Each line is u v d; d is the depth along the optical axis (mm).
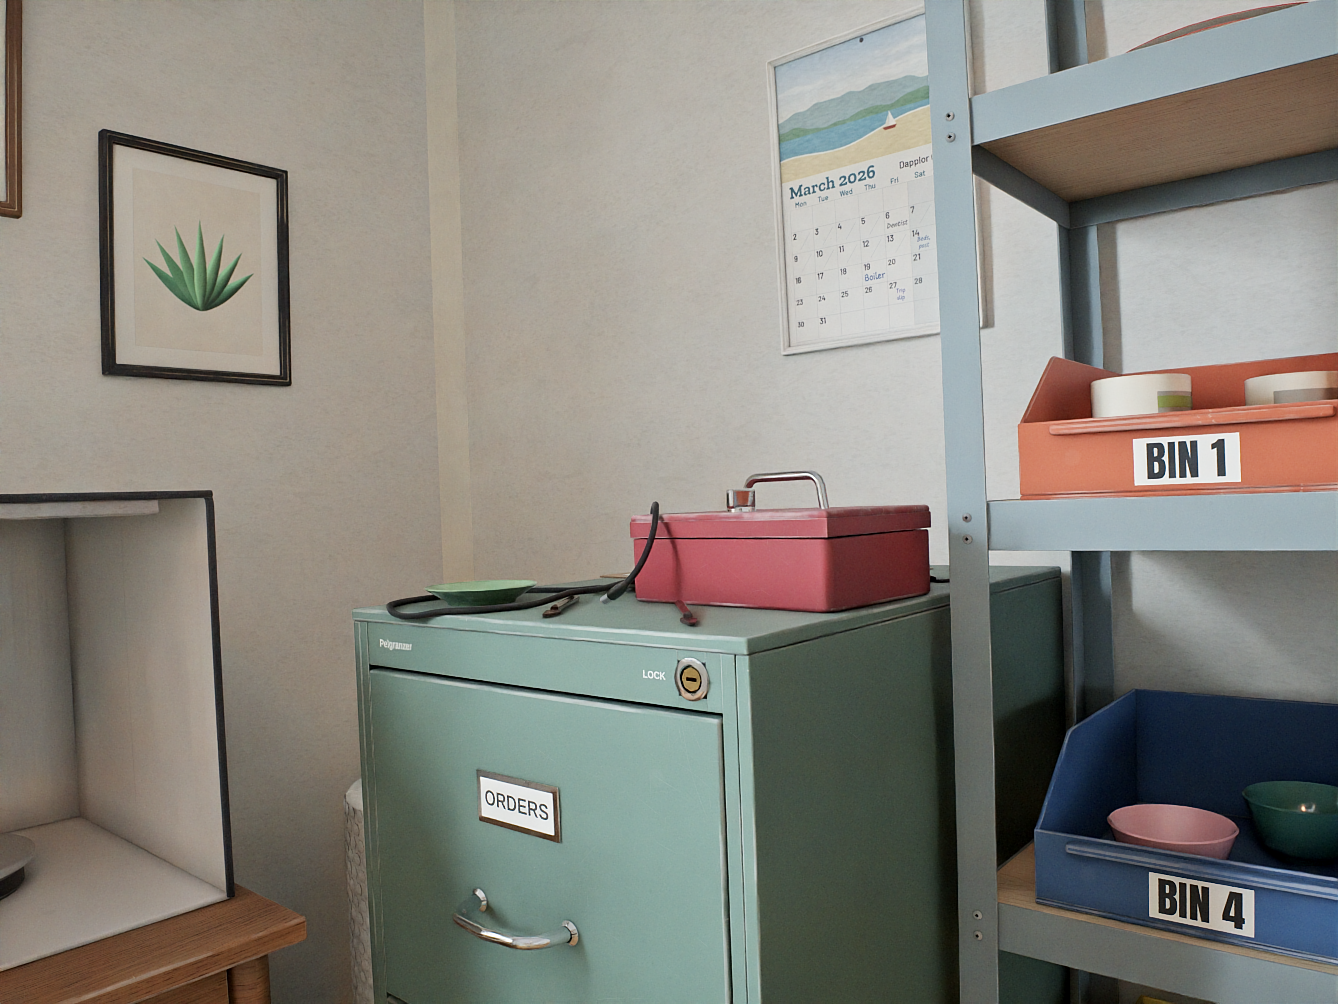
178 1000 880
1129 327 1084
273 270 1529
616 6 1561
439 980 881
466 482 1826
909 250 1241
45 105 1289
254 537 1509
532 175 1698
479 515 1818
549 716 773
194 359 1435
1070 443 791
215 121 1471
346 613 1628
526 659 793
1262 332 999
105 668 1186
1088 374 960
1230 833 811
